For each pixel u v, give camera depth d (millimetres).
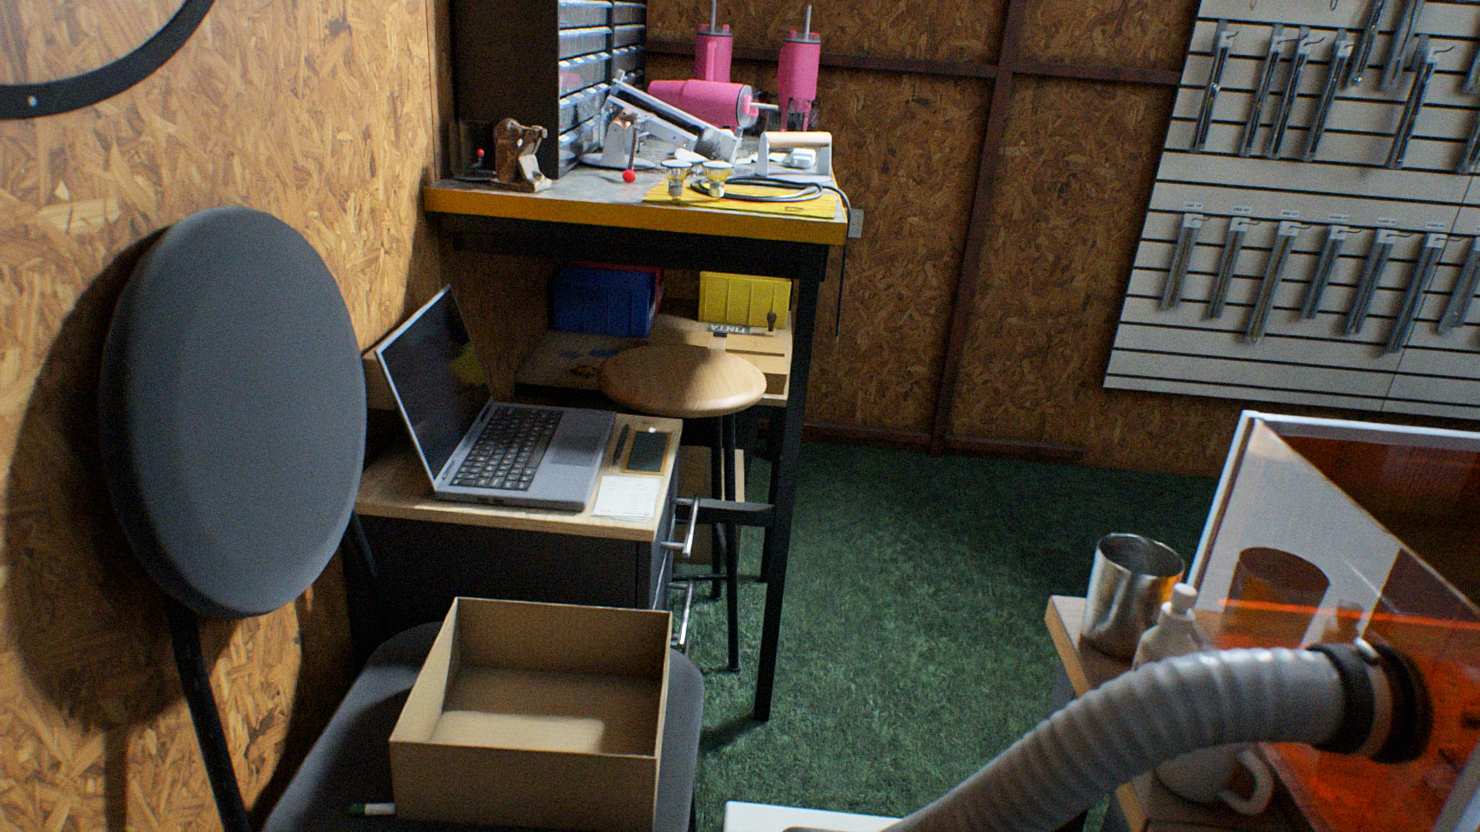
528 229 1397
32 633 689
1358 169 2443
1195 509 2666
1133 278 2596
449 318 1345
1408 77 2347
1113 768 588
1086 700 610
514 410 1423
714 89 1961
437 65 1397
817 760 1666
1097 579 825
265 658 1039
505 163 1404
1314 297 2556
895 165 2554
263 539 841
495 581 1214
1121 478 2813
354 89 1132
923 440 2841
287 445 882
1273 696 569
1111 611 817
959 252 2639
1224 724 571
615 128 1609
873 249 2652
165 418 718
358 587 1233
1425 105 2381
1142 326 2650
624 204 1369
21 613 676
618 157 1628
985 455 2887
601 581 1203
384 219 1255
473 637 1110
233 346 802
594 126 1863
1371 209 2481
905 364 2785
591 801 905
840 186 2587
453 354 1331
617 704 1085
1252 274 2570
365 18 1144
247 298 825
